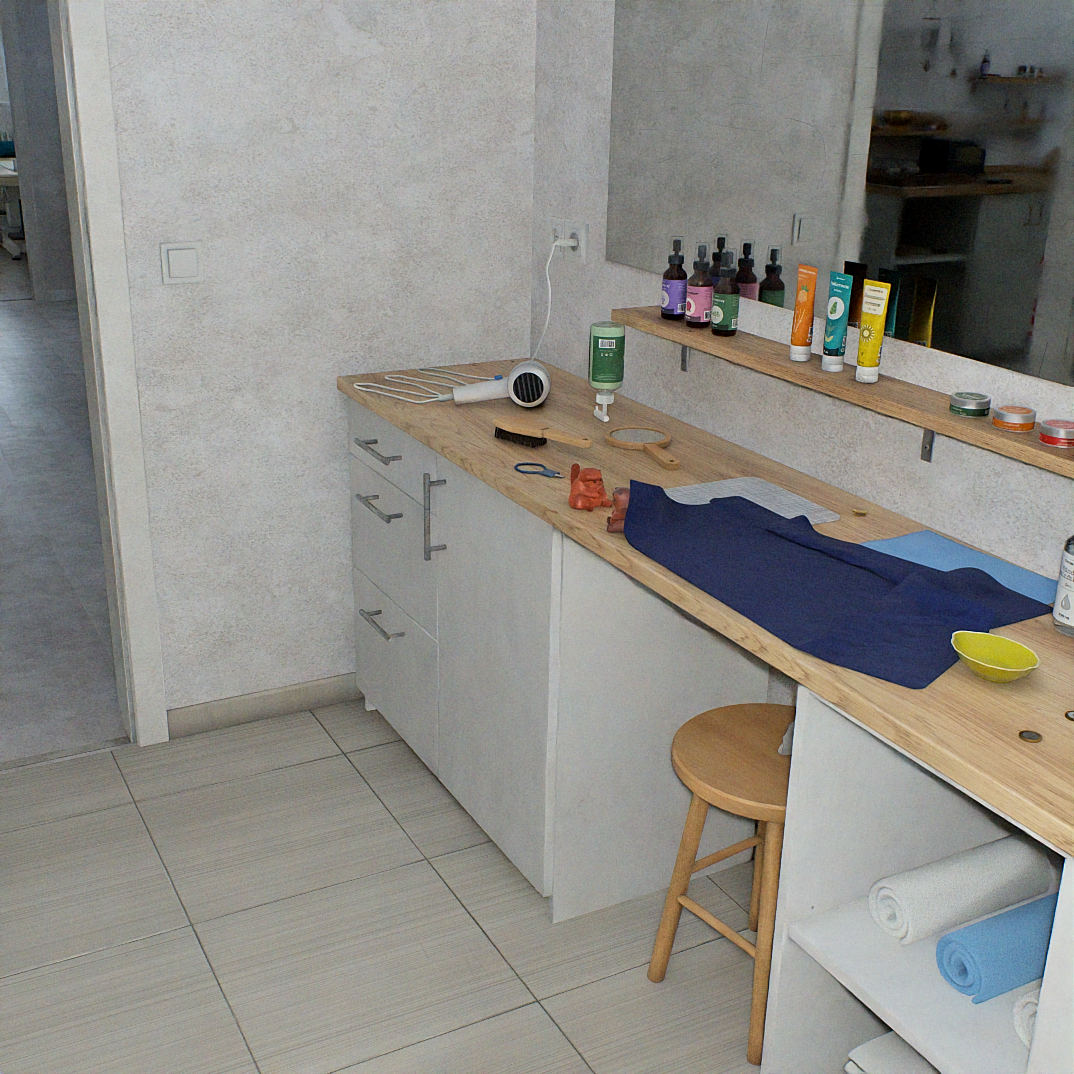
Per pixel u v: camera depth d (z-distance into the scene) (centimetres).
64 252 786.1
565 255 285.3
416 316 292.2
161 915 236.0
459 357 300.5
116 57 246.8
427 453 249.4
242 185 265.3
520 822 236.8
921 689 147.8
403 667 278.4
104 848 255.3
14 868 248.6
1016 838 175.4
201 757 288.6
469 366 293.6
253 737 297.3
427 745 272.7
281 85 262.7
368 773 283.6
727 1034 210.2
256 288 273.3
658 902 242.5
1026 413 174.9
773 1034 174.7
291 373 282.7
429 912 238.4
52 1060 202.0
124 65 247.9
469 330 299.5
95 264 255.3
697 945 231.4
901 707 143.6
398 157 278.8
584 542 196.0
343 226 277.9
